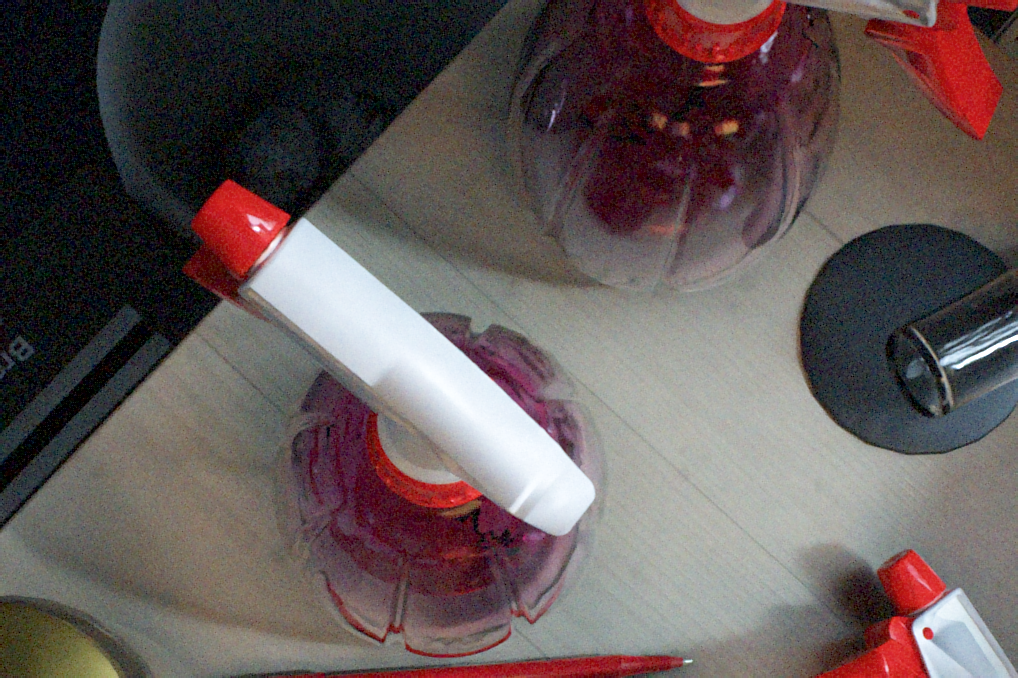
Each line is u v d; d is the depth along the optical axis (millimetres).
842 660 575
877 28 426
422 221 590
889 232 588
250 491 580
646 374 585
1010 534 579
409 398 390
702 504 580
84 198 1006
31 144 1355
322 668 574
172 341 997
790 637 576
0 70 1361
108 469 581
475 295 587
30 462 988
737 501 580
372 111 1335
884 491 581
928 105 594
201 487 581
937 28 416
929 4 401
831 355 582
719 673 574
